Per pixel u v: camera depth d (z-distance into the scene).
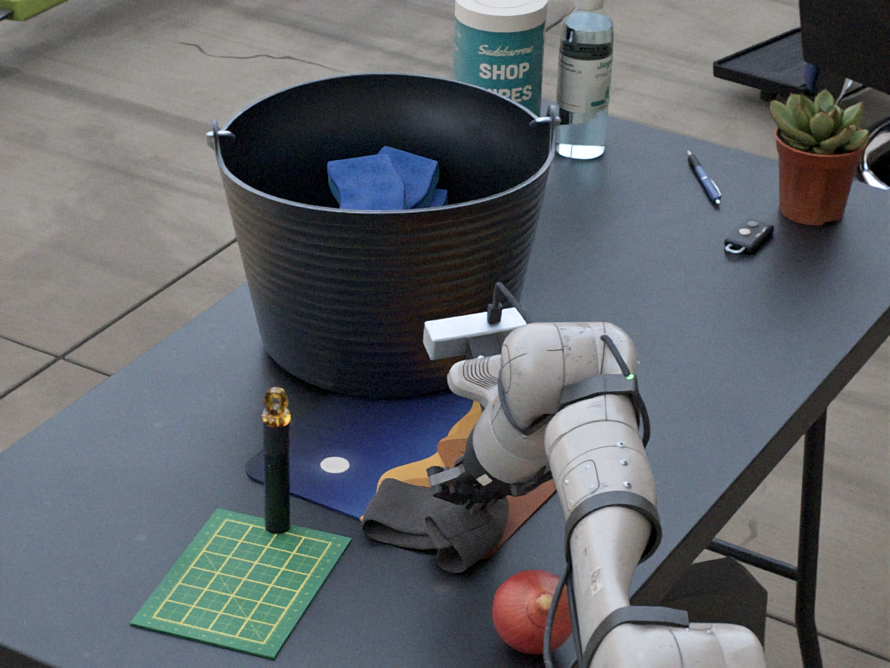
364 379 2.185
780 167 2.554
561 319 2.360
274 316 2.195
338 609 1.922
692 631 1.463
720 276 2.450
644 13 5.020
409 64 4.747
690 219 2.565
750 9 5.052
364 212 2.057
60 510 2.039
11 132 4.408
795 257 2.492
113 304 3.839
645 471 1.590
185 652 1.868
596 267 2.461
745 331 2.348
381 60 4.761
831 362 2.298
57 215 4.114
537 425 1.725
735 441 2.166
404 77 2.336
